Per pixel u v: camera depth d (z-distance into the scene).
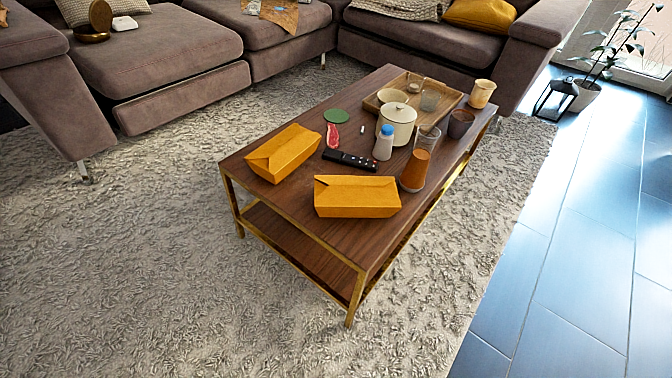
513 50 1.515
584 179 1.612
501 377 0.932
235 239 1.184
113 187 1.316
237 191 1.355
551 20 1.480
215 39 1.455
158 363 0.880
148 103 1.329
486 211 1.389
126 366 0.869
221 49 1.473
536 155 1.700
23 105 1.028
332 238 0.745
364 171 0.920
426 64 1.822
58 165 1.379
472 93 1.215
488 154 1.685
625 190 1.576
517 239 1.302
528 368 0.955
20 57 0.941
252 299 1.028
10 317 0.935
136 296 1.006
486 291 1.124
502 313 1.071
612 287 1.178
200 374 0.864
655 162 1.766
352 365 0.912
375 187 0.773
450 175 1.327
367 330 0.985
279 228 1.065
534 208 1.437
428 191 0.883
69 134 1.155
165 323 0.947
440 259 1.194
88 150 1.236
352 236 0.753
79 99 1.124
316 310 1.019
